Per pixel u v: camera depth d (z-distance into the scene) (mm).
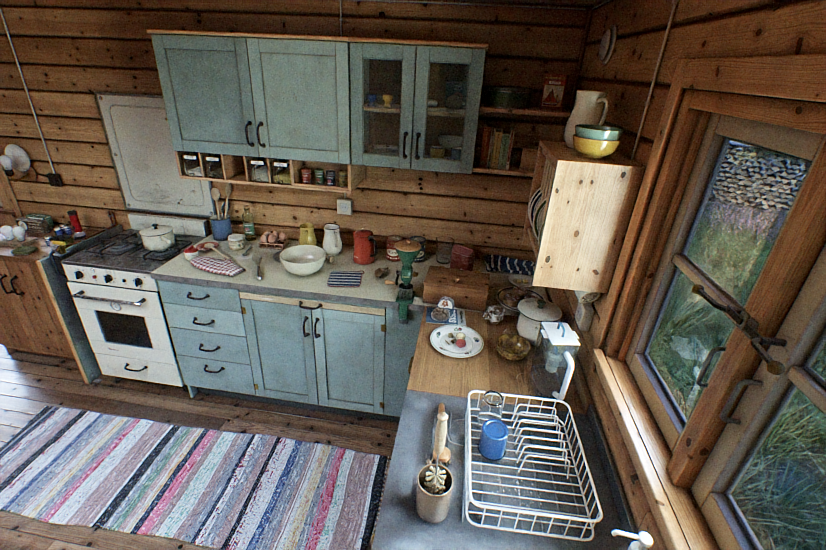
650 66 1127
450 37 1909
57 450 2075
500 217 2258
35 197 2639
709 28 852
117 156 2406
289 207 2413
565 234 1199
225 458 2091
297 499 1916
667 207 1012
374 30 1941
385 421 2371
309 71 1788
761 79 662
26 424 2213
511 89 1767
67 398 2395
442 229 2338
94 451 2083
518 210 2227
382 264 2236
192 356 2278
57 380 2521
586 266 1233
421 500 947
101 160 2451
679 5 994
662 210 1017
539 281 1277
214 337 2184
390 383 2150
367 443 2227
